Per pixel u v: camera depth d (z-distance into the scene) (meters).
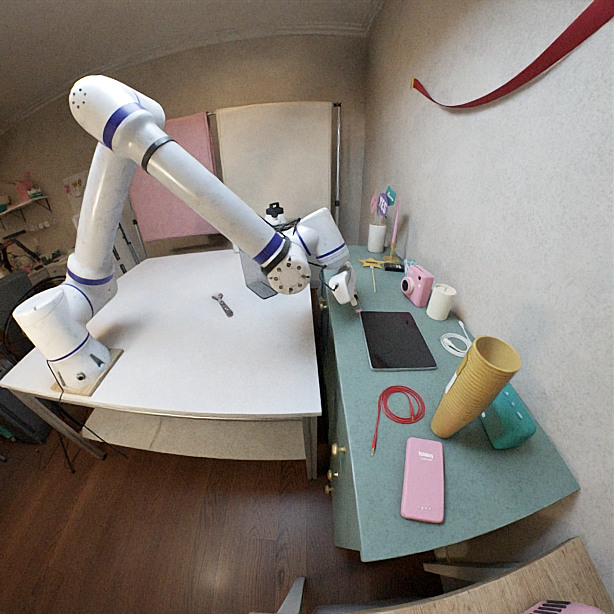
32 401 0.563
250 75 1.327
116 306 0.913
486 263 0.544
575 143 0.228
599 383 0.231
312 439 0.617
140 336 0.725
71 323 0.458
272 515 0.784
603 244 0.222
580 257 0.269
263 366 0.623
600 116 0.168
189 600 0.458
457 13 0.359
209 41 1.103
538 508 0.211
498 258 0.495
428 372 0.490
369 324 0.641
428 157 0.773
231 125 1.336
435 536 0.219
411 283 0.727
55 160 1.448
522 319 0.424
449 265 0.735
